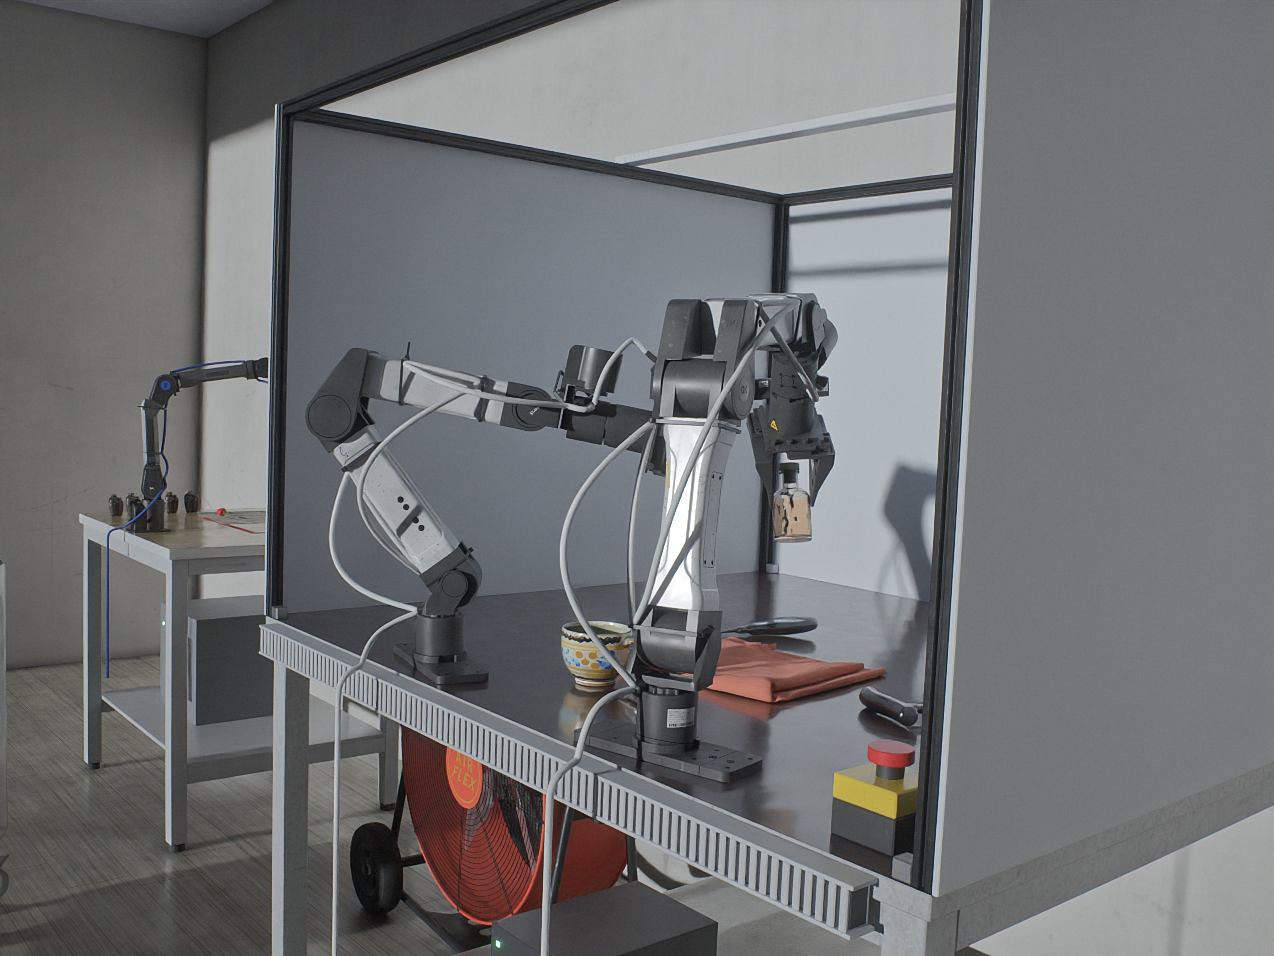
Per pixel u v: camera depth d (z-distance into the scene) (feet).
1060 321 3.112
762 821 3.480
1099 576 3.338
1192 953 6.401
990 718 3.055
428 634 5.140
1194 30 3.452
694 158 9.344
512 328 6.974
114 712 14.340
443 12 12.165
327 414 4.996
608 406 5.144
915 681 5.284
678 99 9.474
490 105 11.523
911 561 7.473
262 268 15.706
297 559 6.254
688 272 7.785
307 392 6.216
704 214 7.831
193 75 17.077
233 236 16.455
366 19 13.434
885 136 7.926
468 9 11.804
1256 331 3.848
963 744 2.990
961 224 2.914
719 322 4.099
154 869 9.852
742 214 8.043
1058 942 7.027
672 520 3.950
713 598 4.101
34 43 15.705
